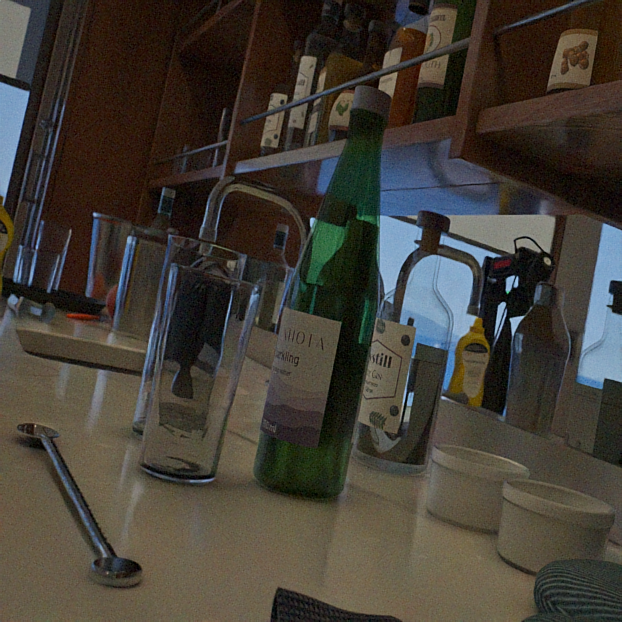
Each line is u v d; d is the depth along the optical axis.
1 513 0.422
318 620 0.346
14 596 0.331
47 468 0.526
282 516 0.556
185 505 0.523
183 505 0.522
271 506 0.575
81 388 0.854
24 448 0.560
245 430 0.855
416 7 1.249
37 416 0.669
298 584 0.430
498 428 0.947
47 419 0.667
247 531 0.501
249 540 0.484
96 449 0.609
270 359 1.648
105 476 0.542
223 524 0.503
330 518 0.584
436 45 1.078
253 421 0.927
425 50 1.094
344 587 0.444
